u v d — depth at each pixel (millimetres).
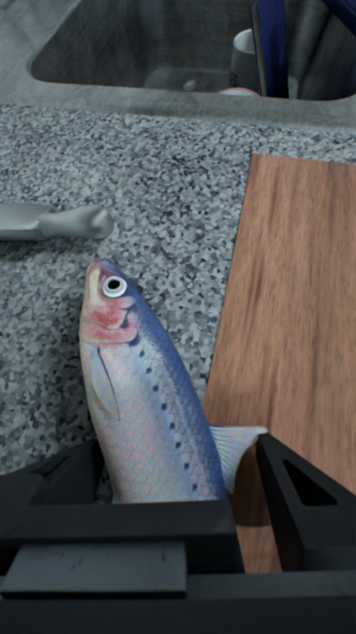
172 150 197
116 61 411
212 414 124
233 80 419
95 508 59
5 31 291
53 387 135
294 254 154
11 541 55
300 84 473
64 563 51
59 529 55
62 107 228
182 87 508
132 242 167
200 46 490
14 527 56
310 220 162
